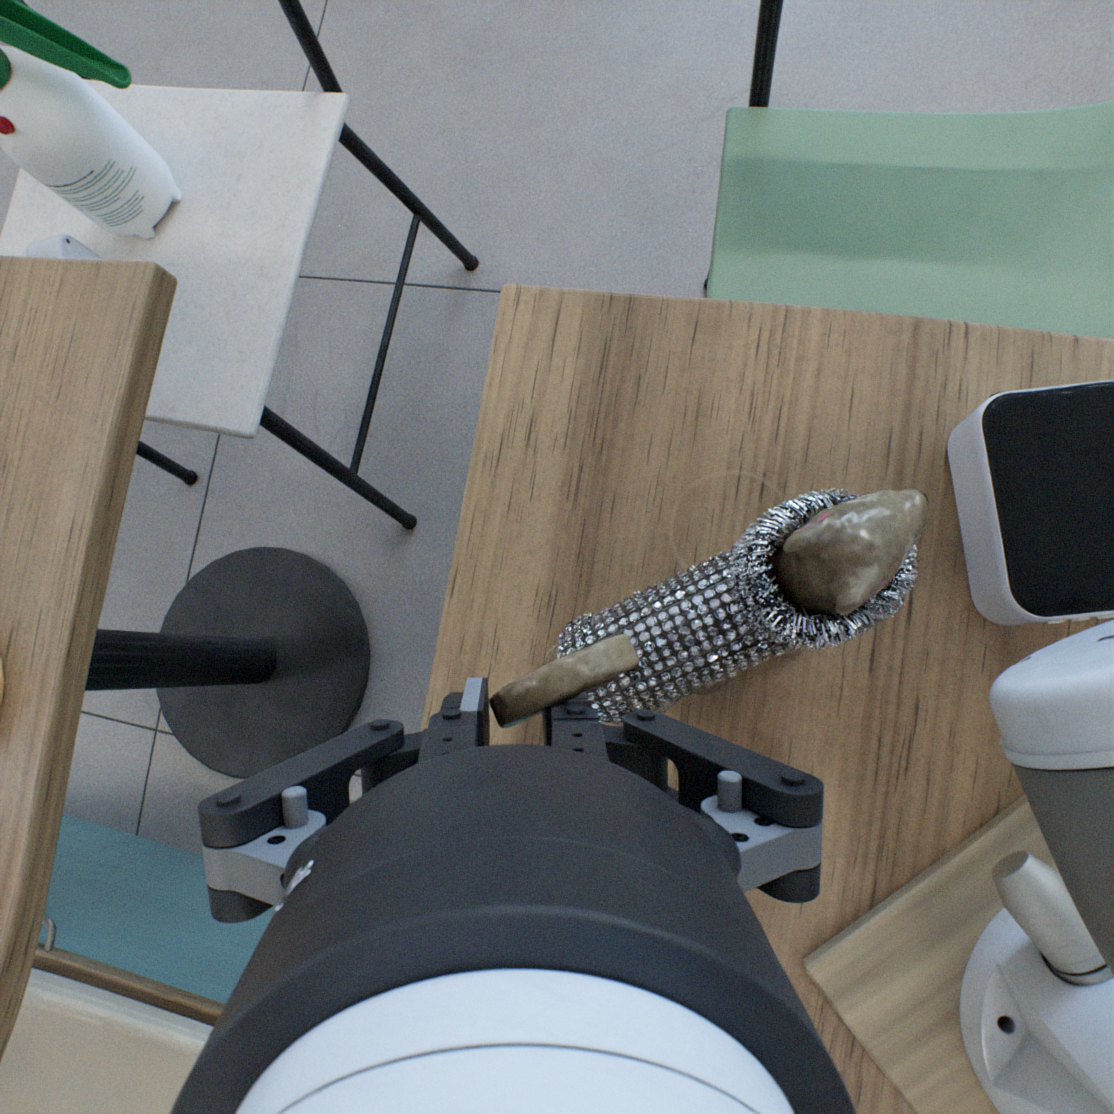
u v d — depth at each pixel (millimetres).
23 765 422
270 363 753
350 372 1239
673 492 375
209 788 1190
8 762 424
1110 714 158
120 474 450
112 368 444
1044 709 172
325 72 766
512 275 1209
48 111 639
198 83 1377
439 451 1193
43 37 602
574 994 68
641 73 1215
